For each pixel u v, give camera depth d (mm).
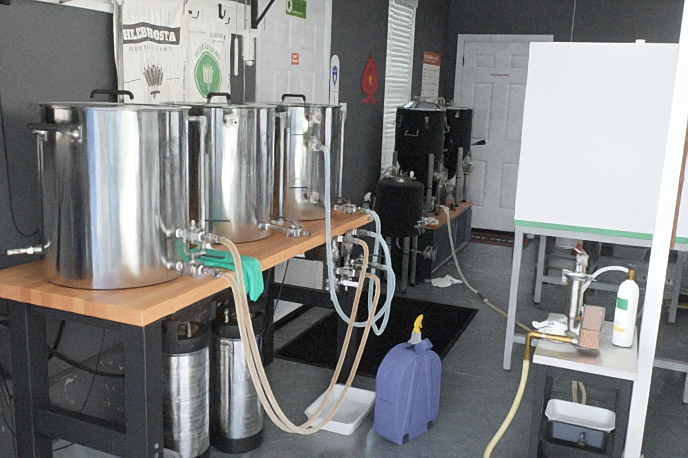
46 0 2320
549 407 2854
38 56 2339
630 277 2515
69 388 2561
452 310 4722
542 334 2536
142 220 1981
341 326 3368
